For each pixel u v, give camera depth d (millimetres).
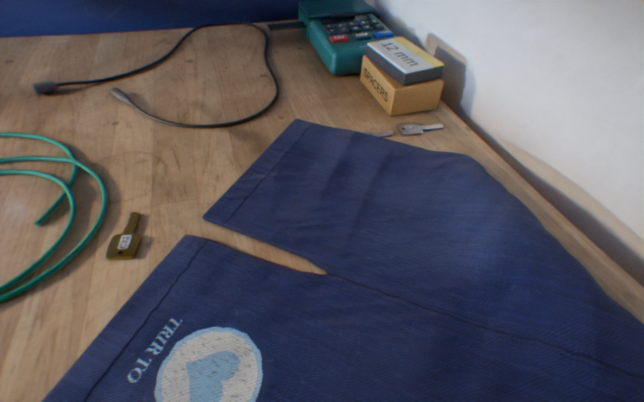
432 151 429
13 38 657
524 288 289
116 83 556
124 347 274
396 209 369
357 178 402
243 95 534
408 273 317
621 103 328
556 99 382
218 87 550
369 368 262
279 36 682
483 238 325
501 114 452
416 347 273
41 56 612
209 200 384
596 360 257
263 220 360
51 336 284
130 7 704
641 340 264
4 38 656
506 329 277
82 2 686
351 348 272
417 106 494
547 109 393
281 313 291
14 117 489
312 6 664
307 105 515
